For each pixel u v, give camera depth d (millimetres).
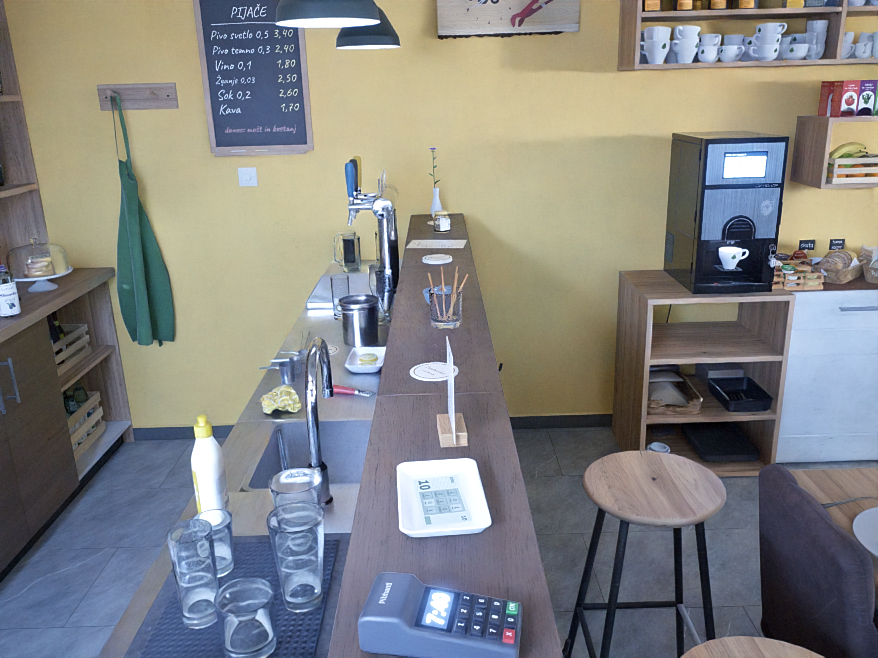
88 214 3442
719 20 3225
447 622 767
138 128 3328
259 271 3536
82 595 2623
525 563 915
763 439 3317
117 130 3330
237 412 3756
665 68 2998
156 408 3743
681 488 1787
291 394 1941
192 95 3289
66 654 2348
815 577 1403
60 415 3021
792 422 3276
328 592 1192
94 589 2654
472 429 1276
